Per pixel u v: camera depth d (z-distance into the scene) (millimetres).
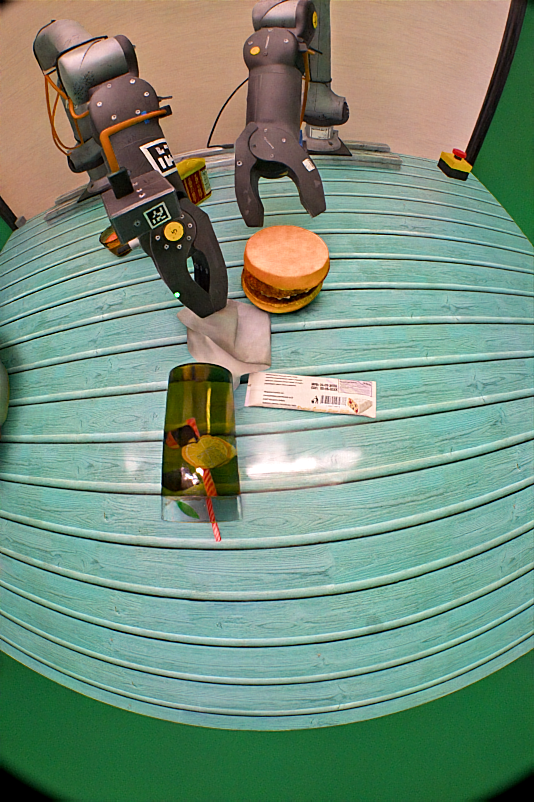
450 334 343
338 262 394
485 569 231
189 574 257
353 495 281
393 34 278
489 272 386
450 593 227
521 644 170
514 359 325
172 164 201
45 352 371
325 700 186
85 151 388
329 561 257
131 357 354
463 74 336
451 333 344
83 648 209
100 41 82
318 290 333
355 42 329
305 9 108
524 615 190
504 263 396
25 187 577
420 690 175
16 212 651
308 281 296
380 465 291
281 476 293
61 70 86
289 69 173
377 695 181
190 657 216
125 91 127
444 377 322
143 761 82
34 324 397
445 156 482
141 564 261
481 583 224
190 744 129
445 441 294
